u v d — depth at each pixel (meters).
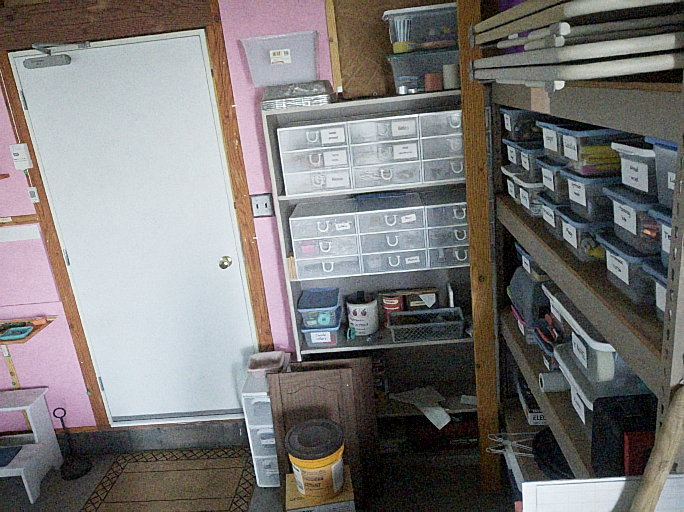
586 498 1.073
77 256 2.953
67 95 2.693
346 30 2.559
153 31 2.584
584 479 1.068
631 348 1.159
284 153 2.501
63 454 3.360
